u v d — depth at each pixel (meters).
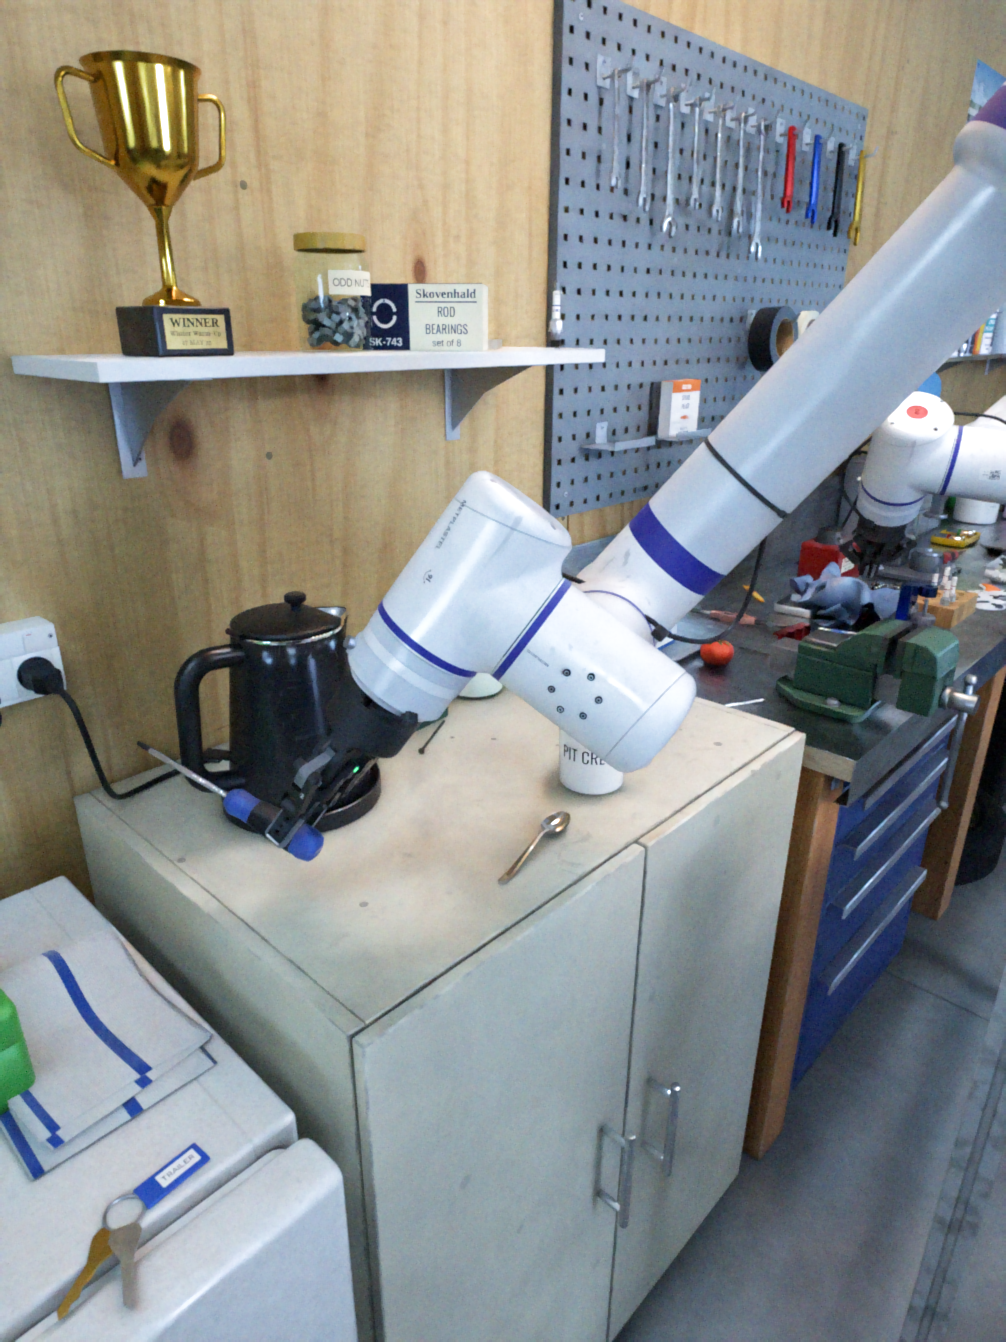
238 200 0.961
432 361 0.967
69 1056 0.700
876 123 1.986
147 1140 0.642
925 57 2.077
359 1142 0.707
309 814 0.740
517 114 1.216
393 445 1.211
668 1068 1.112
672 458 1.700
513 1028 0.803
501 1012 0.780
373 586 1.252
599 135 1.319
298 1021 0.717
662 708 0.655
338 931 0.773
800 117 1.713
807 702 1.340
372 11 1.018
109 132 0.747
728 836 1.055
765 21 1.578
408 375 1.197
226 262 0.970
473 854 0.887
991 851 2.307
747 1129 1.553
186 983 0.891
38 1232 0.577
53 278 0.849
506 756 1.089
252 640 0.867
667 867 0.953
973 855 2.276
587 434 1.518
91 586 0.955
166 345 0.799
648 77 1.364
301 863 0.871
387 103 1.064
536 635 0.652
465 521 0.647
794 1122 1.633
